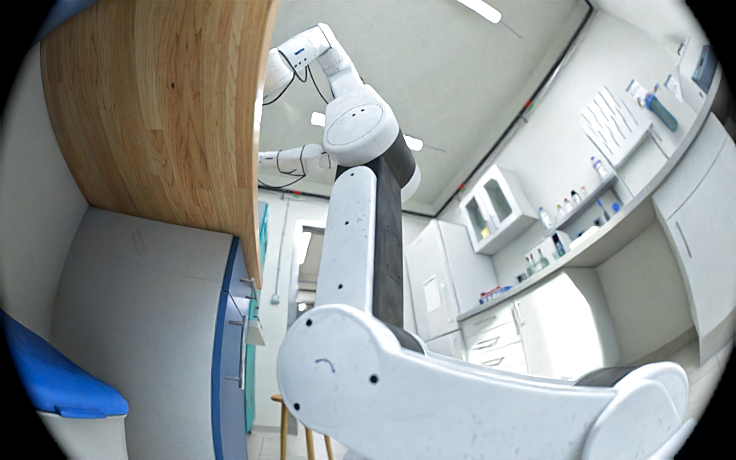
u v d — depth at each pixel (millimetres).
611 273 1058
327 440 838
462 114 2305
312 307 9511
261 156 856
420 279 2300
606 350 766
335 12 1424
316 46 516
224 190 410
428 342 1966
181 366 316
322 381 218
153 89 217
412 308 2447
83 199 330
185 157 332
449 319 1732
